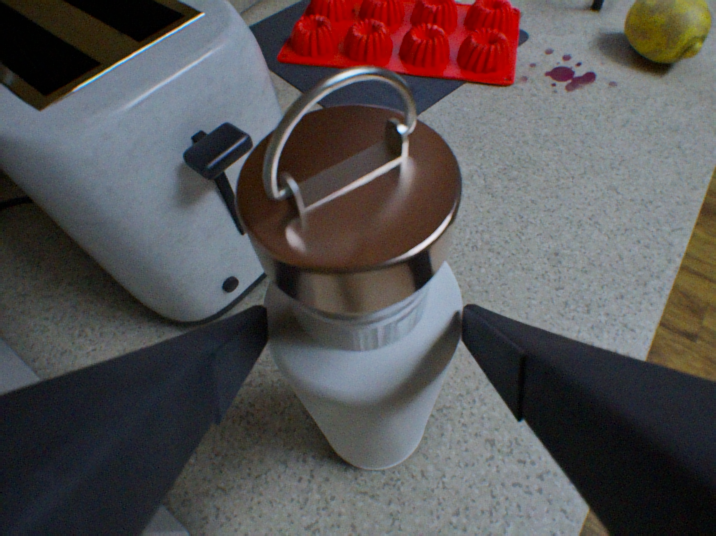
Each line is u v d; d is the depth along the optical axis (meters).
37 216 0.420
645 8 0.458
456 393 0.304
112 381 0.071
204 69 0.220
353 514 0.267
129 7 0.275
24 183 0.220
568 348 0.088
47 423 0.055
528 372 0.086
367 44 0.504
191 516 0.272
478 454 0.282
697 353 1.161
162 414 0.066
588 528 0.963
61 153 0.194
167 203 0.238
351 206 0.090
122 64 0.215
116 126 0.200
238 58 0.233
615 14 0.551
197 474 0.285
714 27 0.525
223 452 0.292
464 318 0.135
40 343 0.345
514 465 0.277
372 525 0.264
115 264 0.265
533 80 0.487
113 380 0.071
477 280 0.352
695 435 0.051
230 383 0.098
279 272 0.090
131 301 0.361
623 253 0.357
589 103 0.460
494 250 0.366
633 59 0.498
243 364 0.109
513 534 0.256
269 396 0.311
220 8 0.240
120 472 0.054
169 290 0.288
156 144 0.216
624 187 0.395
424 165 0.095
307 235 0.087
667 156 0.413
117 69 0.213
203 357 0.086
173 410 0.070
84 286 0.372
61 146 0.192
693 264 1.310
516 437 0.286
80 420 0.056
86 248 0.269
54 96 0.203
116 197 0.217
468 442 0.286
